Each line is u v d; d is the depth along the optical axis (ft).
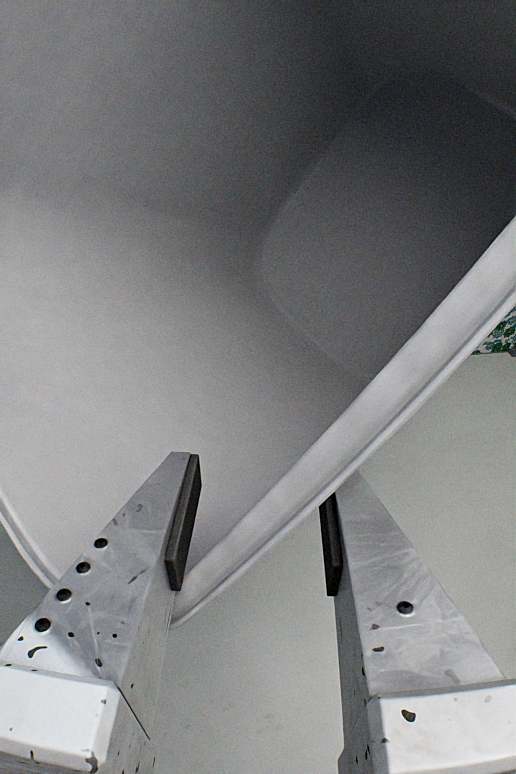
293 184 1.154
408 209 1.048
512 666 1.668
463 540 2.090
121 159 0.719
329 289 1.184
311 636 1.746
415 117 0.995
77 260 0.758
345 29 0.800
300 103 0.914
